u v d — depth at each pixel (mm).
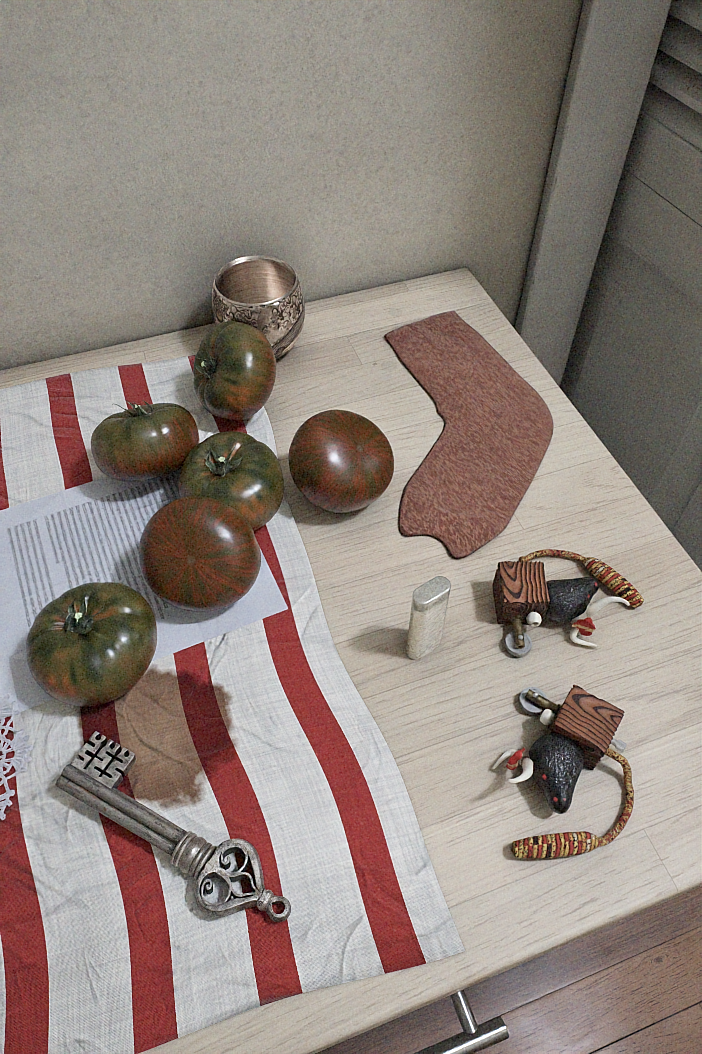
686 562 525
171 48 514
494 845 412
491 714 458
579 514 552
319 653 482
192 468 515
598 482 570
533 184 700
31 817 422
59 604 450
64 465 583
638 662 479
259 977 374
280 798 428
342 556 530
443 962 378
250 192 612
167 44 512
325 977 374
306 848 411
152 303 659
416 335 669
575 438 599
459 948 381
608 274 792
